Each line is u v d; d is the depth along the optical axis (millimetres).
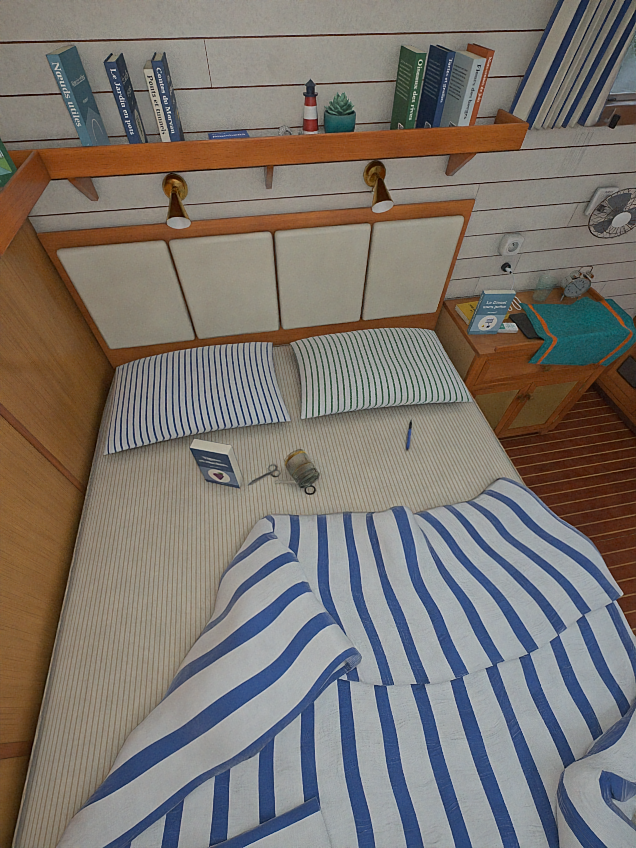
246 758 692
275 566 885
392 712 789
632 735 715
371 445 1237
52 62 770
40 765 763
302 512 1094
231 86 941
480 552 972
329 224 1235
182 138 944
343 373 1274
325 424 1294
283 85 958
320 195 1178
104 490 1143
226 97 953
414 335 1408
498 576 937
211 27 854
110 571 992
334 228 1222
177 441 1246
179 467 1185
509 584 926
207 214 1158
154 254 1175
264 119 1002
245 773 725
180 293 1299
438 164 1168
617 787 655
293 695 736
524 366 1499
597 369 1602
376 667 815
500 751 748
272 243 1227
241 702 720
